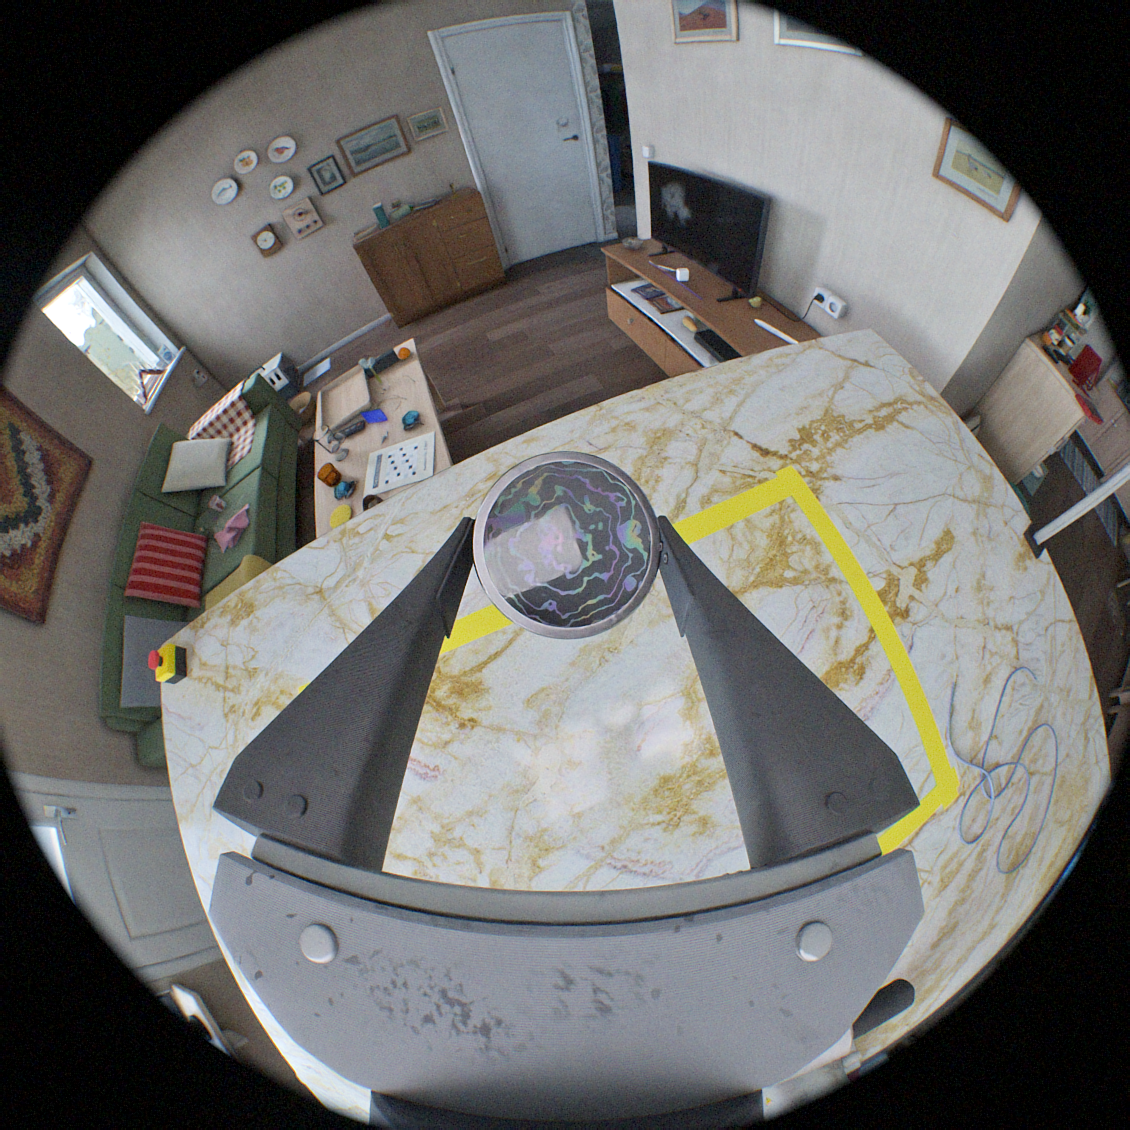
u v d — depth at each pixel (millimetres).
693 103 714
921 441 475
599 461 126
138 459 1214
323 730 58
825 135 460
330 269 1897
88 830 374
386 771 59
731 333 1116
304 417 2085
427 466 1154
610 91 2509
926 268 519
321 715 61
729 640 80
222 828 400
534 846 366
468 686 452
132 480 1159
